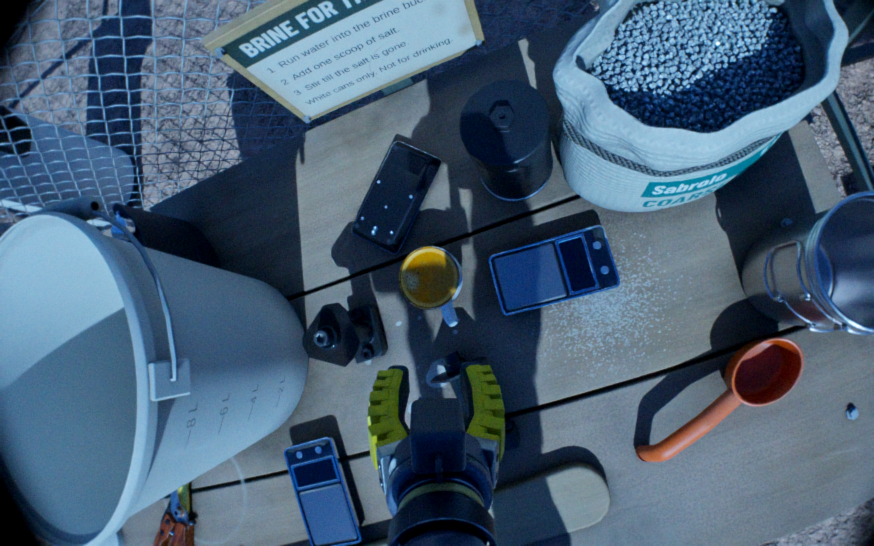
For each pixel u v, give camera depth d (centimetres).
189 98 149.4
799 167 41.3
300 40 37.9
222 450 37.7
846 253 36.7
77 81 167.6
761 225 41.6
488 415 23.7
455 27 42.6
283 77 42.0
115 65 162.0
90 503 33.9
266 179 55.2
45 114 171.1
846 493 36.8
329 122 53.9
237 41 35.5
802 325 36.8
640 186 35.1
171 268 35.3
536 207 47.1
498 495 43.1
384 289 50.0
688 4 31.6
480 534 17.1
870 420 37.1
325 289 51.7
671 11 31.7
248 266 54.4
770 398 37.4
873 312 31.1
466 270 48.0
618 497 42.1
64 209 31.9
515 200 45.6
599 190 38.3
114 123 157.9
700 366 41.7
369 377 49.3
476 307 47.3
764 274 35.5
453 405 19.1
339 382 50.0
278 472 52.6
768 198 41.7
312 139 54.2
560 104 47.6
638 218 44.5
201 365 32.7
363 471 48.3
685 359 42.1
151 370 26.6
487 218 48.1
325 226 52.5
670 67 31.0
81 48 170.0
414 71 47.8
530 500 42.4
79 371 43.0
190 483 53.4
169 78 153.1
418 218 49.9
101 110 160.8
